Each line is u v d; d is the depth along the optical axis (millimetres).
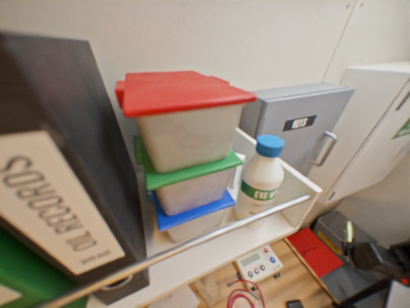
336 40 484
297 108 429
